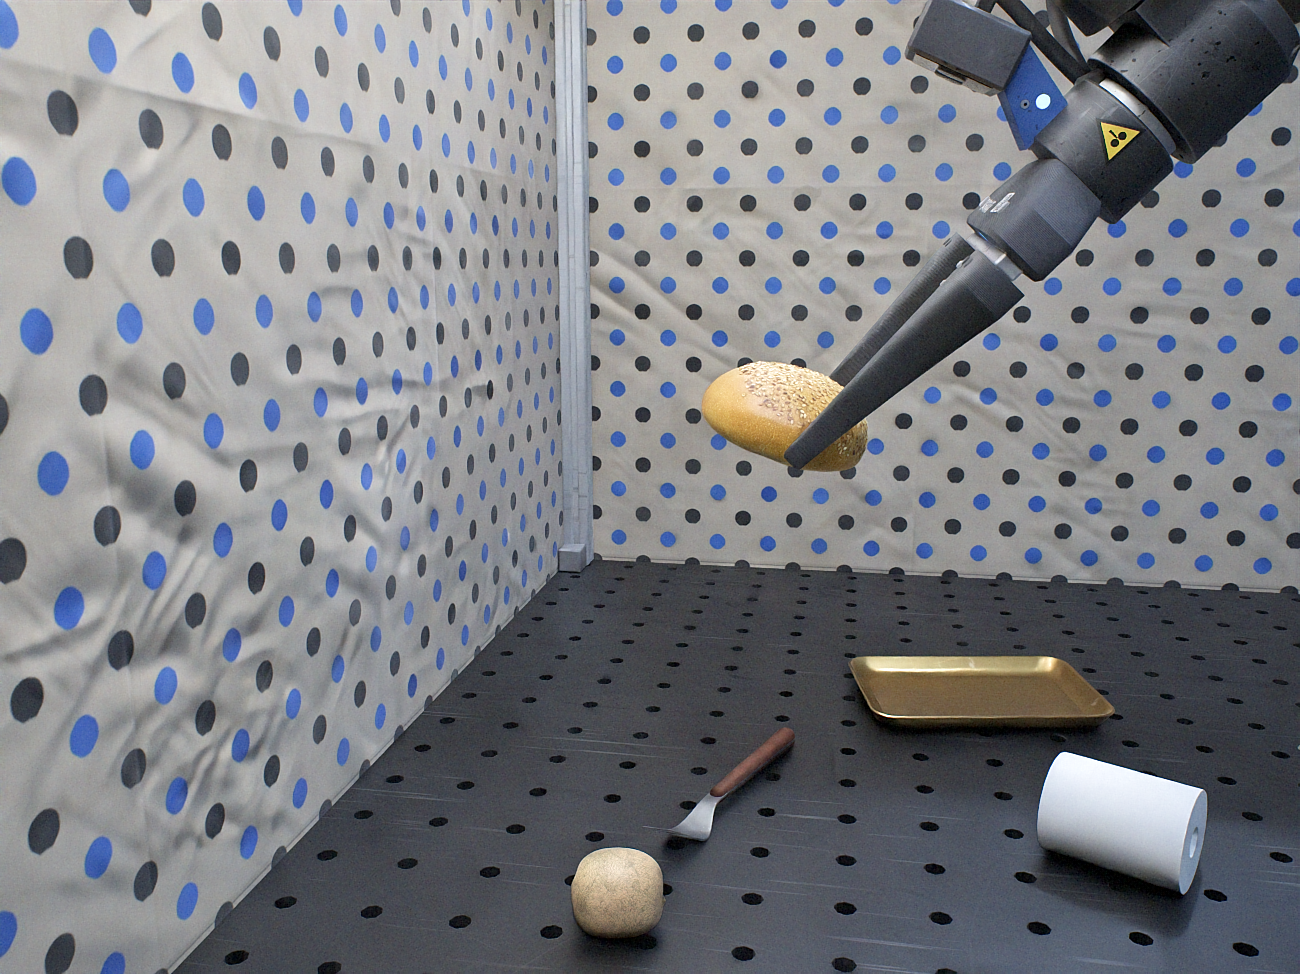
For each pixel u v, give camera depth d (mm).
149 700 531
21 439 443
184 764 561
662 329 1250
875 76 1155
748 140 1191
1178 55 400
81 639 482
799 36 1160
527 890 629
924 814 714
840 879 640
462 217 925
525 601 1149
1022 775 768
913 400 1216
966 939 583
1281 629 1078
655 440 1279
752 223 1208
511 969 559
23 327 442
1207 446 1170
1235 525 1181
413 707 858
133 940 525
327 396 699
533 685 932
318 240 680
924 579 1238
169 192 532
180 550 551
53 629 465
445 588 918
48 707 463
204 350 565
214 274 571
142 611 523
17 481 441
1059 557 1222
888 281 1195
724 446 1265
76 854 484
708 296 1233
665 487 1288
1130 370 1168
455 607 943
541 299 1166
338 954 571
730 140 1194
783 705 889
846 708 883
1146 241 1140
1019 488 1215
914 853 667
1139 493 1192
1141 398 1172
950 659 952
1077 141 419
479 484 992
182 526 552
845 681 940
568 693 914
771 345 1232
